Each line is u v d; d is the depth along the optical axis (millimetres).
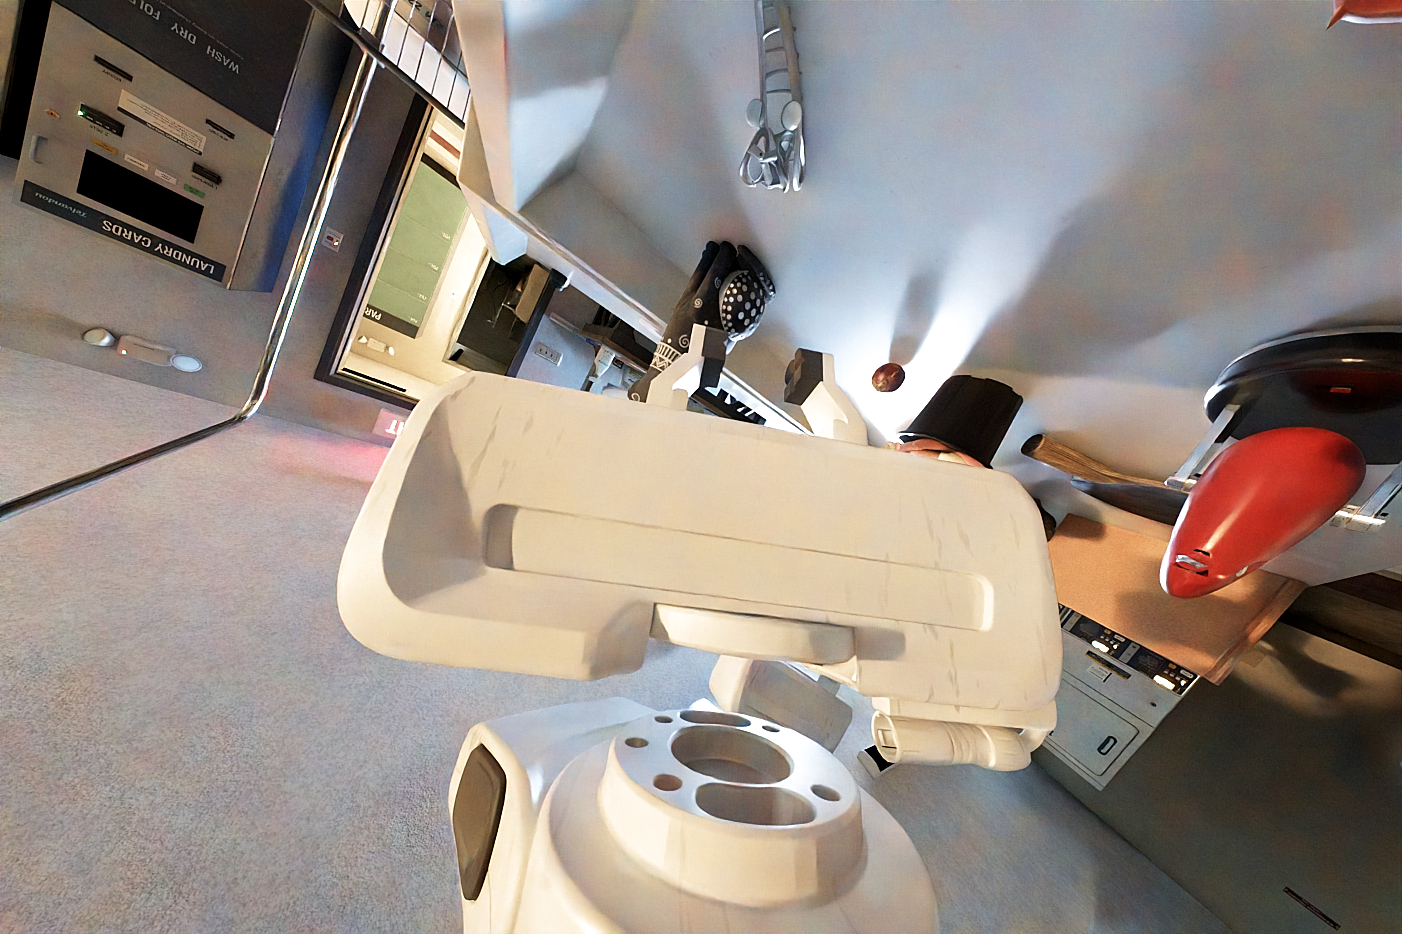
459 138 2580
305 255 806
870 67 166
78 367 1700
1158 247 172
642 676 1761
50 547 1026
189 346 1855
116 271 1653
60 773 710
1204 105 124
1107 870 2320
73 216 1331
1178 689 2299
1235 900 2464
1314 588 2092
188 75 1338
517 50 177
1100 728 2474
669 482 89
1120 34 119
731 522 87
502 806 78
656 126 276
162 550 1169
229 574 1208
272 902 701
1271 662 2639
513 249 916
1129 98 132
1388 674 2331
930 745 86
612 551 82
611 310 1230
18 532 1020
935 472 104
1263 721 2591
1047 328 258
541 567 78
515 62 184
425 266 3662
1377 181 120
